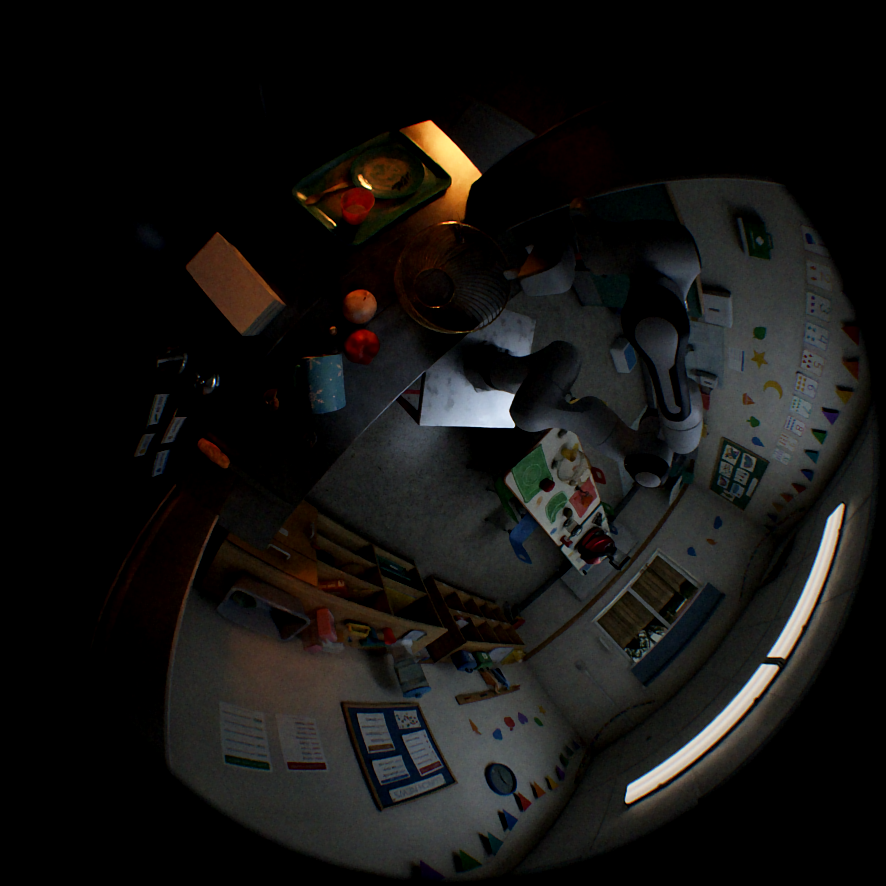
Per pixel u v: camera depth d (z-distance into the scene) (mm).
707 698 740
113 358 542
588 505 2031
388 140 314
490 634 2280
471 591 2820
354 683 1059
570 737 1619
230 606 763
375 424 1592
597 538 2380
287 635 900
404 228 475
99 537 470
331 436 634
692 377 1884
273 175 621
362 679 1129
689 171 99
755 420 1349
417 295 570
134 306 524
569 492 1890
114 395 629
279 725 513
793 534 1030
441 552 2313
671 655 1762
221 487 539
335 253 445
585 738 1648
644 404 2807
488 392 944
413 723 1017
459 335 659
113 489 593
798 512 1028
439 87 236
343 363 573
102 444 509
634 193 648
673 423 394
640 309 236
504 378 694
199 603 682
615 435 566
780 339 701
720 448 2016
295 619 935
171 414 400
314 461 639
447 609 2049
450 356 830
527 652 3004
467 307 632
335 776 427
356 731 746
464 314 638
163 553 305
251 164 494
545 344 1843
